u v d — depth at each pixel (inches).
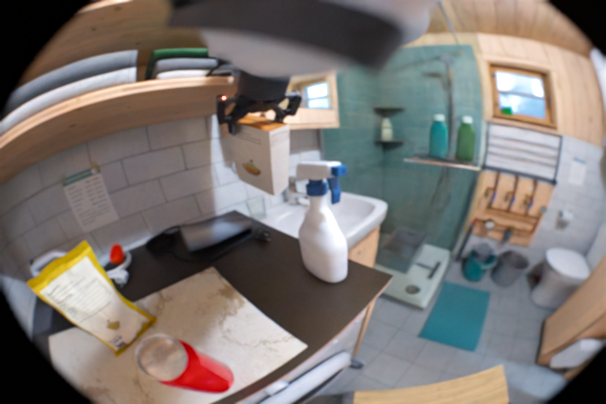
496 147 38.31
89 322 3.91
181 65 7.86
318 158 40.27
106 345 4.17
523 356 13.83
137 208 18.18
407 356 27.12
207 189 25.21
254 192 31.30
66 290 3.43
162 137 18.42
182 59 7.63
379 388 20.11
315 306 11.73
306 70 2.43
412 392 6.08
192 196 23.75
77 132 6.86
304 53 2.06
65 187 9.88
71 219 10.96
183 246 19.19
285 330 9.74
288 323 10.31
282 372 6.65
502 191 40.97
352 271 15.06
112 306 5.86
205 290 12.88
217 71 9.80
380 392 6.70
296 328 9.91
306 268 15.80
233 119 11.35
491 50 23.97
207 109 17.12
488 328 27.46
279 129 12.65
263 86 8.46
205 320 9.93
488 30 18.78
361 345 32.23
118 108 7.12
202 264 16.23
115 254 14.01
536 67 17.60
